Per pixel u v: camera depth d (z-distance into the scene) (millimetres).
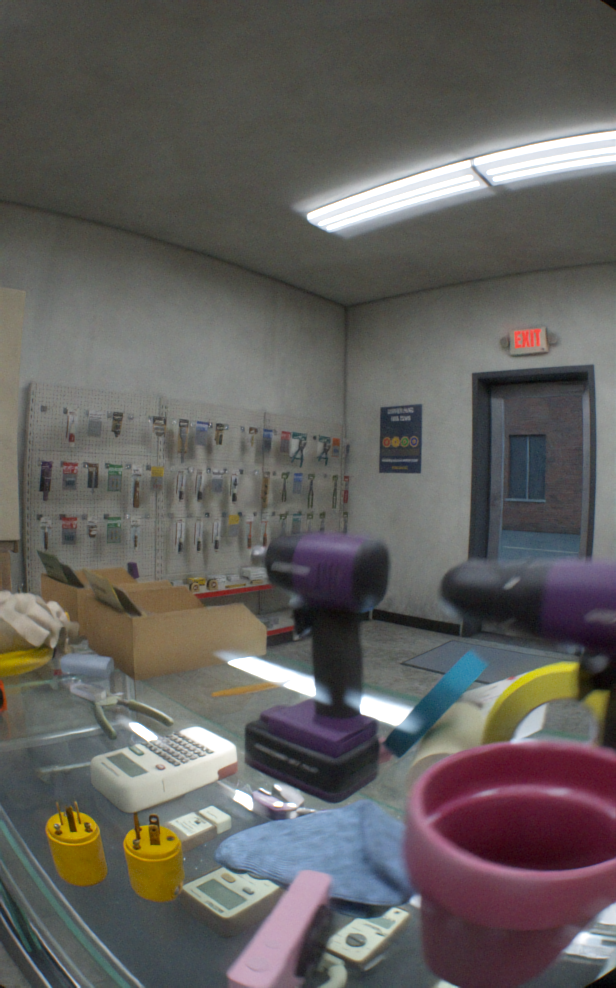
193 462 3912
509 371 4003
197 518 3803
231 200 3061
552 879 145
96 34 1409
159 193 2923
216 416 4047
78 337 3254
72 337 3222
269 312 4463
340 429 5092
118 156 2442
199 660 763
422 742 439
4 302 2080
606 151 1904
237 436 4202
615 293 3327
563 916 141
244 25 1472
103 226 3295
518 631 316
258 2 1330
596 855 215
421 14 1337
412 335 4658
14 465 2063
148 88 1862
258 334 4385
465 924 170
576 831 238
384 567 431
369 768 439
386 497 4858
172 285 3754
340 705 429
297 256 3976
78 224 3155
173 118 2134
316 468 4866
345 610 433
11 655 646
